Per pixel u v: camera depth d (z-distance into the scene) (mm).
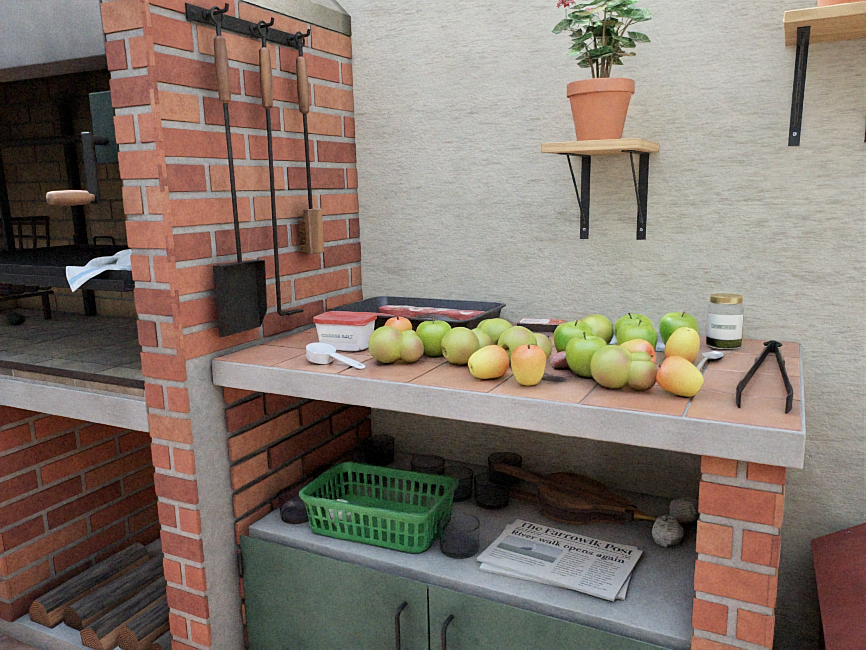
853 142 1428
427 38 1798
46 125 2369
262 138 1608
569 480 1714
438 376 1326
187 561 1554
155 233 1399
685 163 1577
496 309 1718
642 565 1436
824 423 1551
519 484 1833
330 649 1547
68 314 2464
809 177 1474
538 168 1731
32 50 1456
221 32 1473
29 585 1973
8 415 1881
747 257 1556
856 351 1496
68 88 2285
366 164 1951
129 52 1342
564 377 1300
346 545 1541
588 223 1698
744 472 1080
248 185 1577
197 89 1428
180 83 1384
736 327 1465
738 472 1084
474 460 1977
